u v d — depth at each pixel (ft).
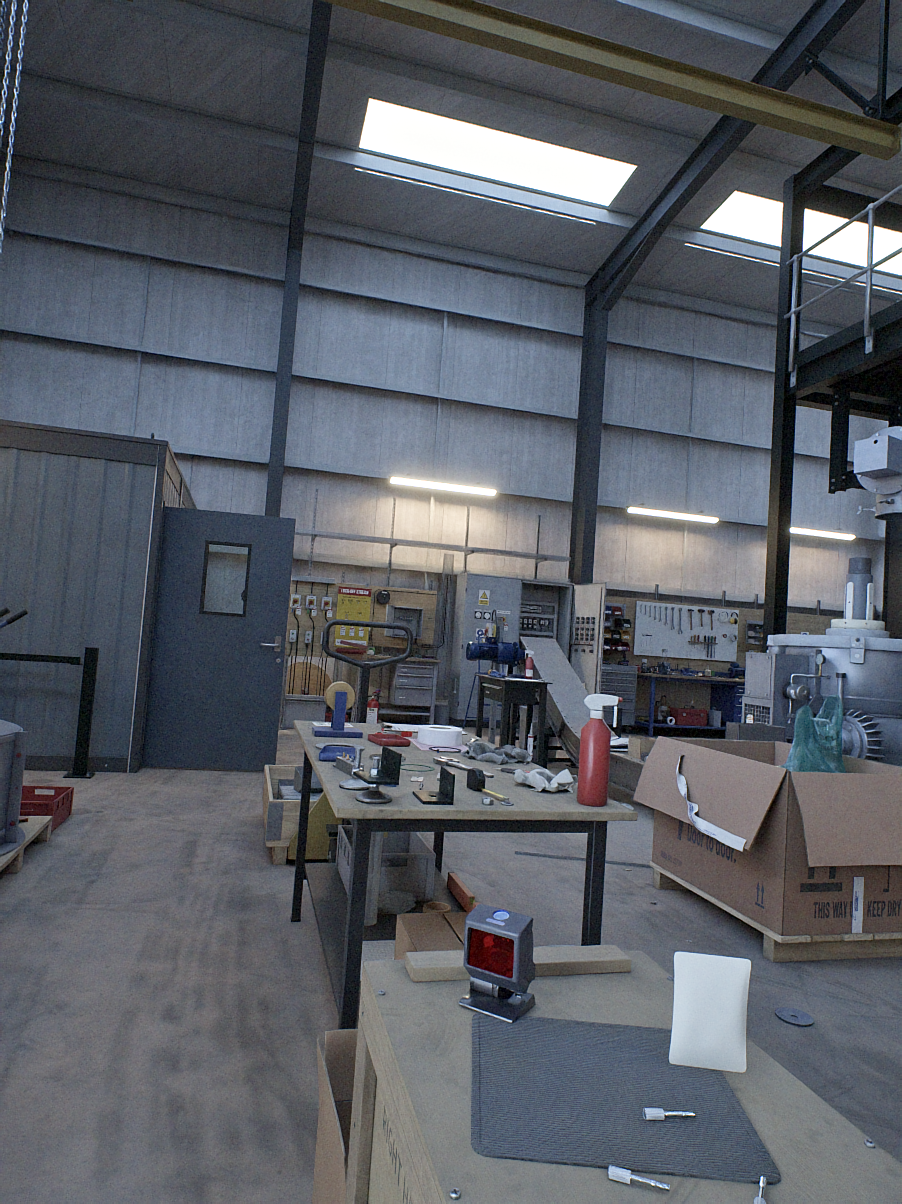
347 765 6.452
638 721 36.371
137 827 13.651
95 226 32.826
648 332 39.619
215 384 33.868
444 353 36.279
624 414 39.073
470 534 36.678
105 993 7.528
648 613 37.917
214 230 34.115
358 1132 3.417
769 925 9.652
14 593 18.054
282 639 19.951
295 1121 5.767
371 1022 3.341
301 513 34.628
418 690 32.855
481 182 32.024
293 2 24.422
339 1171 3.993
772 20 24.317
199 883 10.925
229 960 8.471
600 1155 2.358
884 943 9.955
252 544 19.930
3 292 31.792
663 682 39.057
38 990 7.493
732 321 40.971
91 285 32.692
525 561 37.356
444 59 26.286
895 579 41.647
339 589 29.401
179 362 33.507
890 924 9.865
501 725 20.942
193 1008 7.356
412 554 35.896
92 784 16.904
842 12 22.000
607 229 34.893
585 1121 2.523
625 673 35.871
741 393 40.942
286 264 32.729
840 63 25.338
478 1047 2.939
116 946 8.626
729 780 10.417
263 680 19.819
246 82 27.612
